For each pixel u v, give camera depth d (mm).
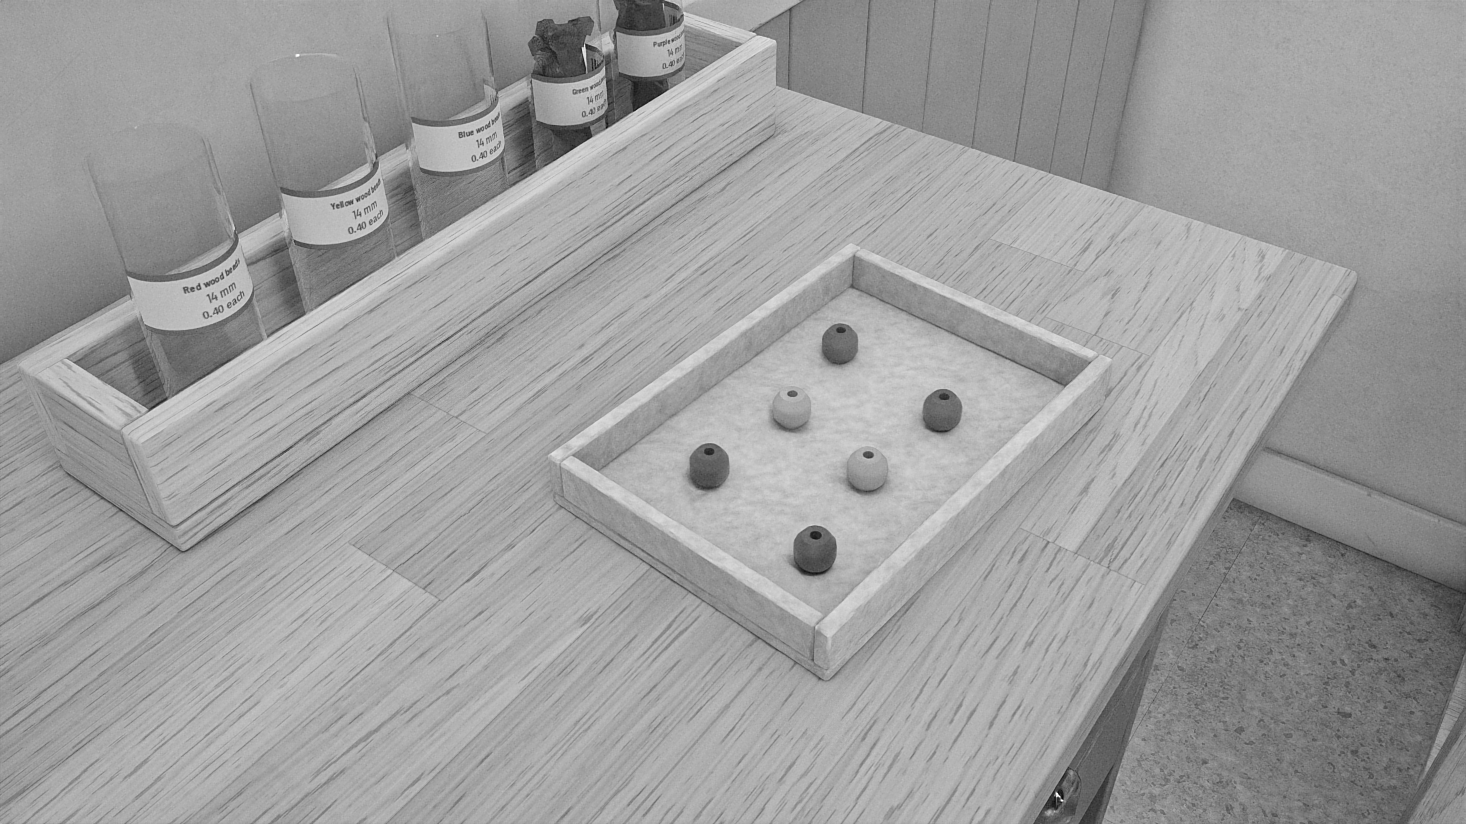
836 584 419
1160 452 472
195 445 424
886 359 507
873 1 1008
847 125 659
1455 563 1713
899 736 380
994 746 378
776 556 428
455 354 514
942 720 385
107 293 566
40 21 498
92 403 421
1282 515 1835
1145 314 536
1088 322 532
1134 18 1545
